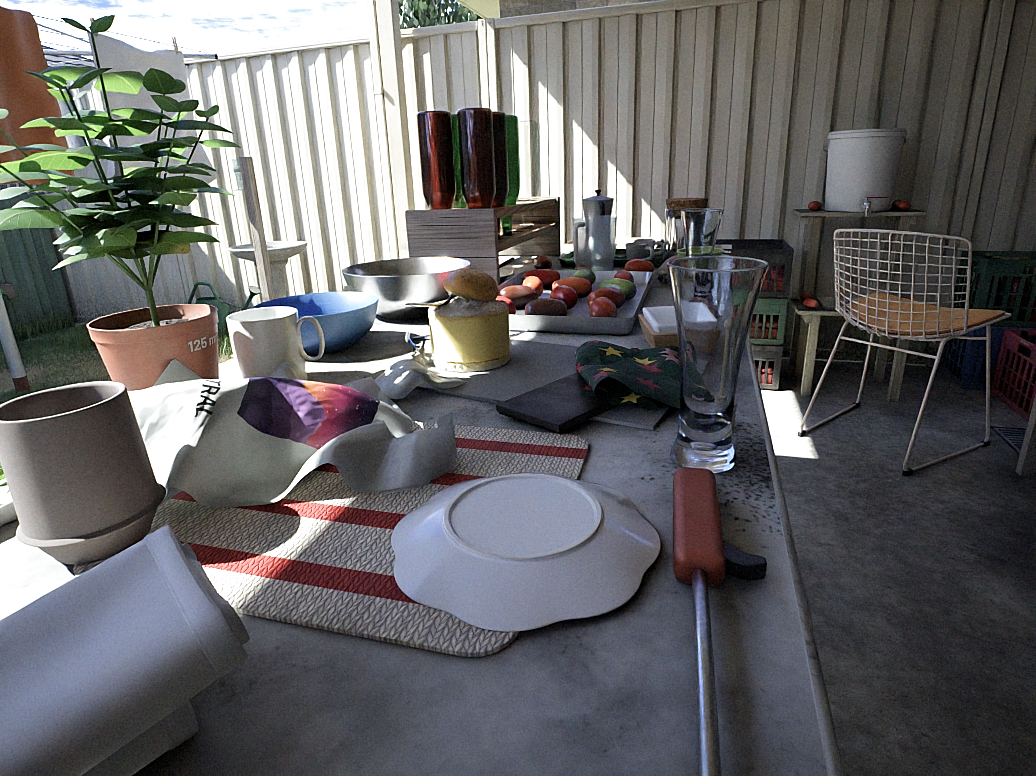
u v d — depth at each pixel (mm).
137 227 586
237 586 382
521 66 3216
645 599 364
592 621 347
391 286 1025
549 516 414
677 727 279
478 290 794
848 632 1351
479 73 3307
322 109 3631
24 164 525
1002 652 1274
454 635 335
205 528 448
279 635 344
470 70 3301
